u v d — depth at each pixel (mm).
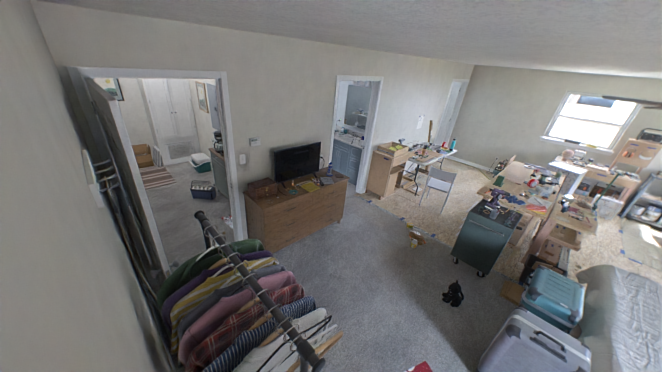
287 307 851
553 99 5211
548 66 3614
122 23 1670
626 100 1718
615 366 1580
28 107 369
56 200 327
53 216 287
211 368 699
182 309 865
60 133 608
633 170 4683
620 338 1753
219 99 2336
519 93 5587
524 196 3241
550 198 3293
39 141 357
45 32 1468
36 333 155
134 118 4888
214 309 812
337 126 5539
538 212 2902
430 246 3540
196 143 5449
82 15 1538
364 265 3105
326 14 993
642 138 4388
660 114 4289
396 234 3725
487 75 5926
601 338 1785
